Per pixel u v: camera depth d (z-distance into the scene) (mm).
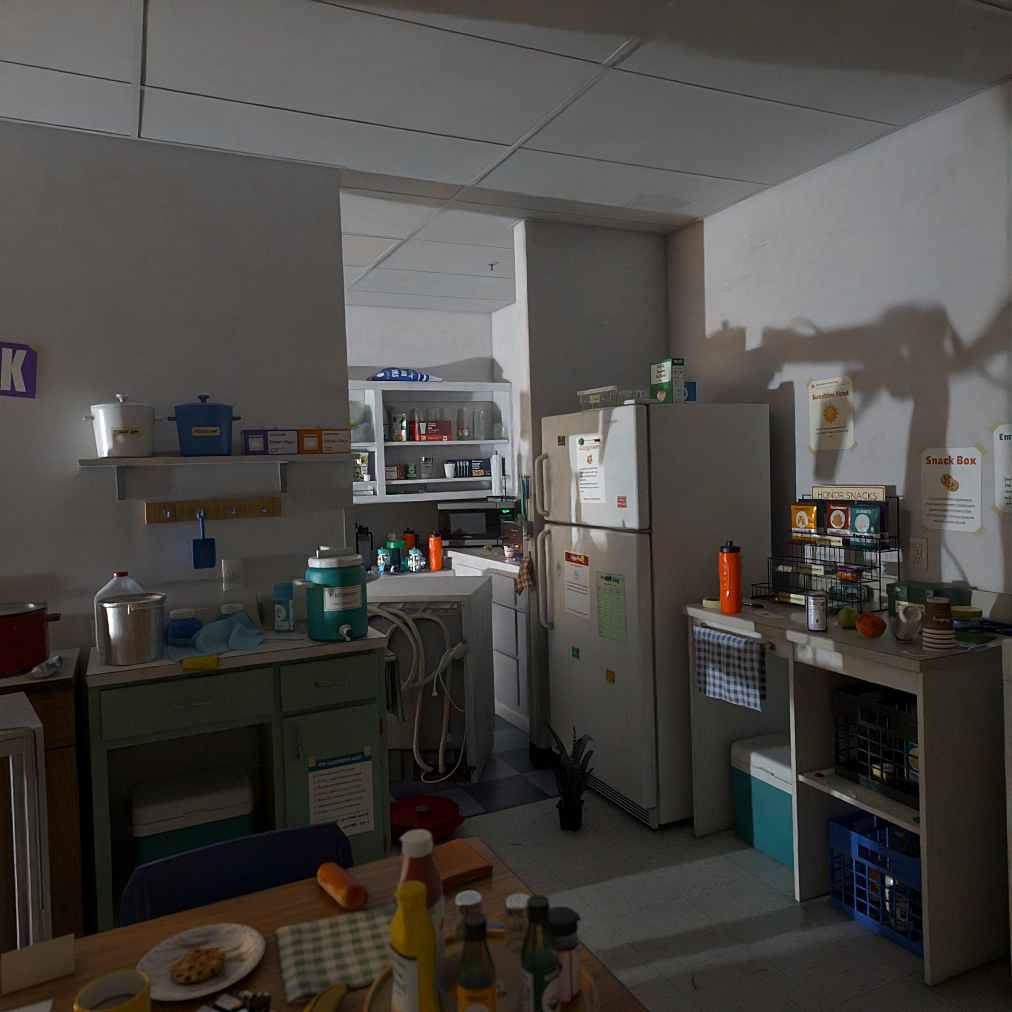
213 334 2868
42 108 2519
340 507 3079
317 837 1528
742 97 2569
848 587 3041
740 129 2823
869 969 2328
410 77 2369
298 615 3005
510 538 4866
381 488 5377
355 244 4065
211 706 2495
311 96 2472
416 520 5812
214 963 1191
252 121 2633
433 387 5516
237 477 2916
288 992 1127
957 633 2472
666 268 4096
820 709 2696
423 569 5327
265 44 2170
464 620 3688
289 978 1156
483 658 4004
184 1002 1128
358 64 2286
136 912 1383
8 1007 1139
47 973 1195
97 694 2377
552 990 951
